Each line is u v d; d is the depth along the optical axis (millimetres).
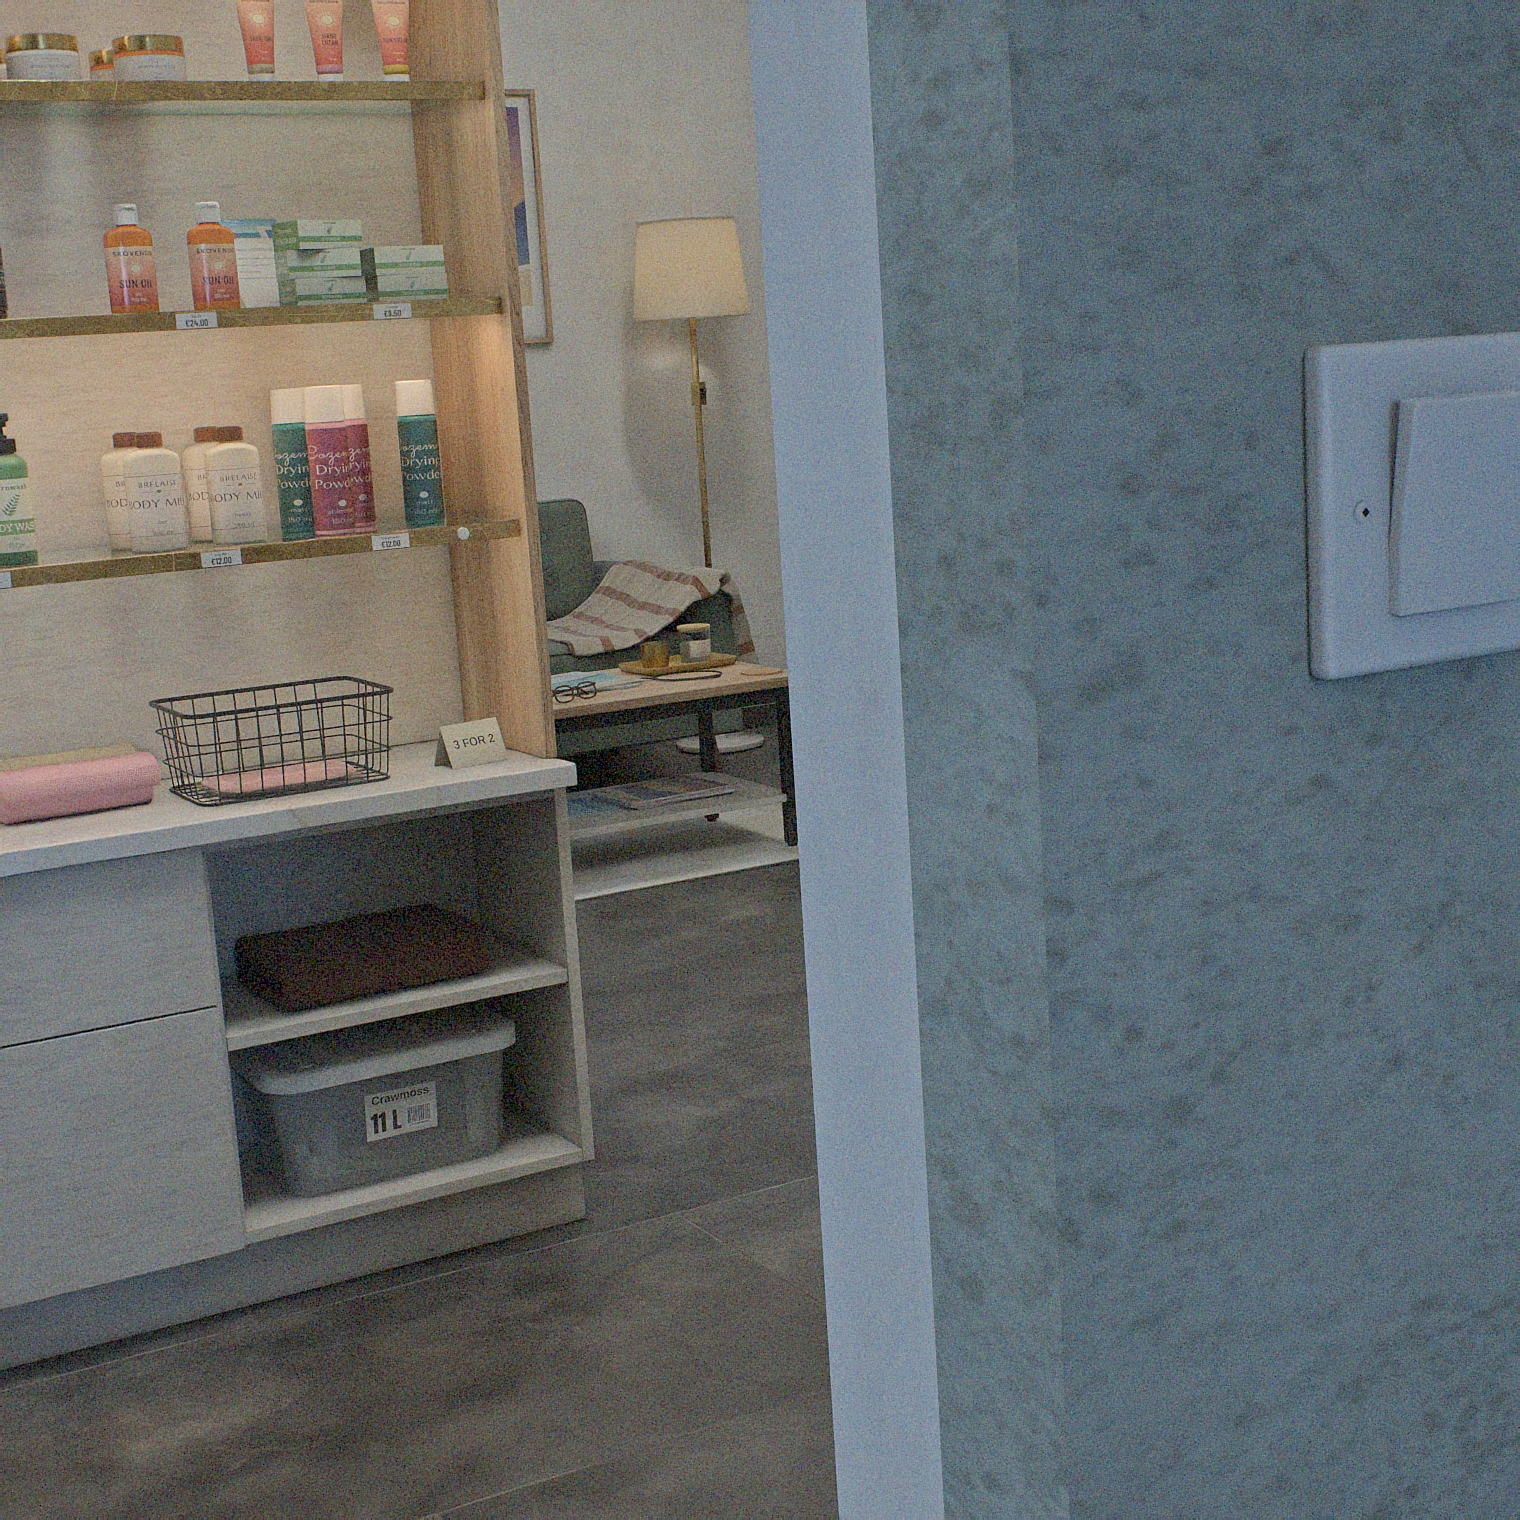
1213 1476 615
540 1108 3237
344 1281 3021
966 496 567
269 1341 2846
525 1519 2364
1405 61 587
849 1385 686
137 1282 2884
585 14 6741
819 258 612
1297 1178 617
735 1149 3430
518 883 3191
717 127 6998
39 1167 2739
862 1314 673
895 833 619
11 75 2693
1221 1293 608
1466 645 611
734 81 7007
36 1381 2774
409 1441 2554
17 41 2678
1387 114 586
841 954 654
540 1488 2428
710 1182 3299
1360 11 578
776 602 7307
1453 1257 651
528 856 3145
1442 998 636
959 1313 625
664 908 4973
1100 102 542
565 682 5424
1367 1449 643
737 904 4967
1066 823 563
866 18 576
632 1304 2888
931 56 554
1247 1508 623
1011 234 536
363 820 2909
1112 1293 589
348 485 2948
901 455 590
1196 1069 594
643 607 6355
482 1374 2714
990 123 537
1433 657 606
